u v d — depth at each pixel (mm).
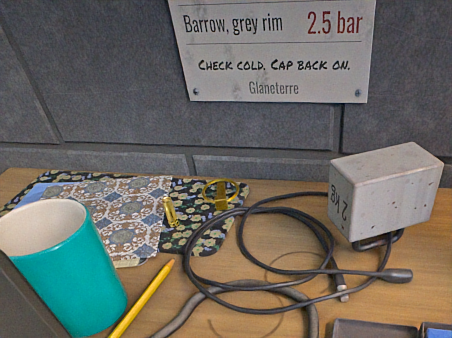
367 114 448
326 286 383
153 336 344
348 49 401
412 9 371
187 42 425
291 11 387
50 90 503
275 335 348
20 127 552
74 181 541
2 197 534
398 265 396
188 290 392
